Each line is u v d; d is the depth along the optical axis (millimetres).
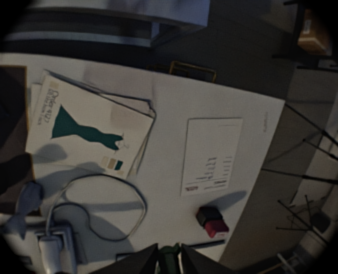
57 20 764
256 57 1178
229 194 476
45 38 676
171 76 308
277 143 1580
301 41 1026
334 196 2478
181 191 413
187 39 996
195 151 384
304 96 1476
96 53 882
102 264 434
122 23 865
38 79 245
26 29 728
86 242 388
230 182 459
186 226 472
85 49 858
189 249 90
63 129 279
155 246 95
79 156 304
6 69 223
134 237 428
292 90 1401
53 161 293
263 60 1205
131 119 308
